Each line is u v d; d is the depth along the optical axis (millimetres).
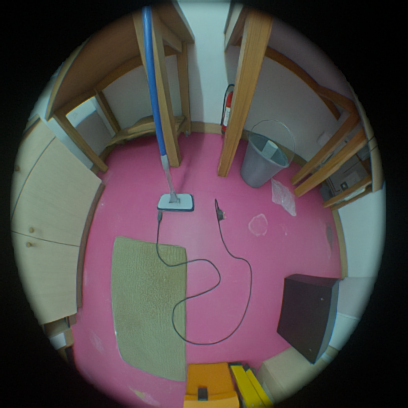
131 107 524
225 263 420
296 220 490
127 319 262
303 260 374
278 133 606
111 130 689
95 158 506
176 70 302
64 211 211
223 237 468
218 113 640
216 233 476
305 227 464
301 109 268
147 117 595
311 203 551
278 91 271
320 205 546
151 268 398
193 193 560
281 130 561
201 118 712
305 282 202
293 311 191
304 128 388
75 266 250
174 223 494
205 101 551
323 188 559
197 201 541
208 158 676
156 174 622
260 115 535
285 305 260
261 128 647
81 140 290
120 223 488
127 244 435
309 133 387
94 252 397
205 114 669
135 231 473
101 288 311
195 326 293
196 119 727
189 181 593
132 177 625
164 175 616
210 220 501
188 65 271
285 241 441
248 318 294
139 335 229
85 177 363
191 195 536
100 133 572
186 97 483
